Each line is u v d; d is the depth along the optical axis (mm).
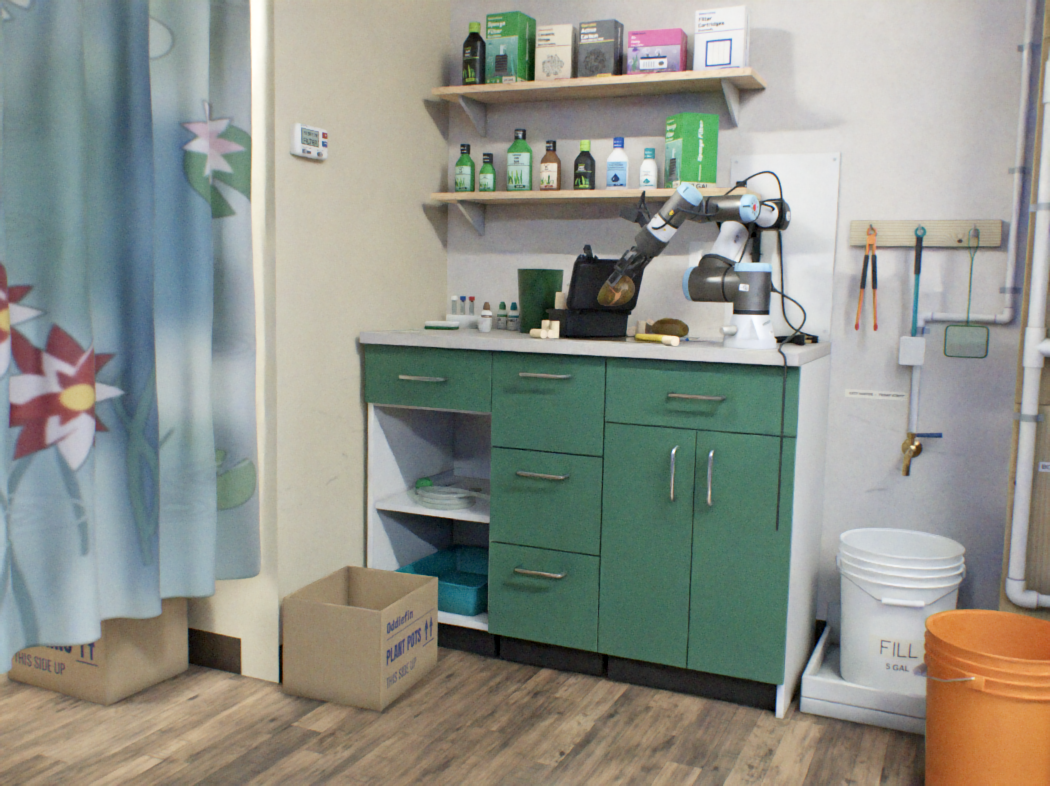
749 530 2453
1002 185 2626
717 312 2962
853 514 2859
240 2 2364
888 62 2710
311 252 2643
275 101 2472
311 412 2689
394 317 3036
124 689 2515
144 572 2211
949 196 2680
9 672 2621
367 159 2850
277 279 2524
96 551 2085
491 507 2736
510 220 3204
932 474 2763
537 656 2795
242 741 2301
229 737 2319
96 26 2065
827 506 2886
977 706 1957
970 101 2638
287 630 2547
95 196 2104
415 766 2201
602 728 2409
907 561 2468
